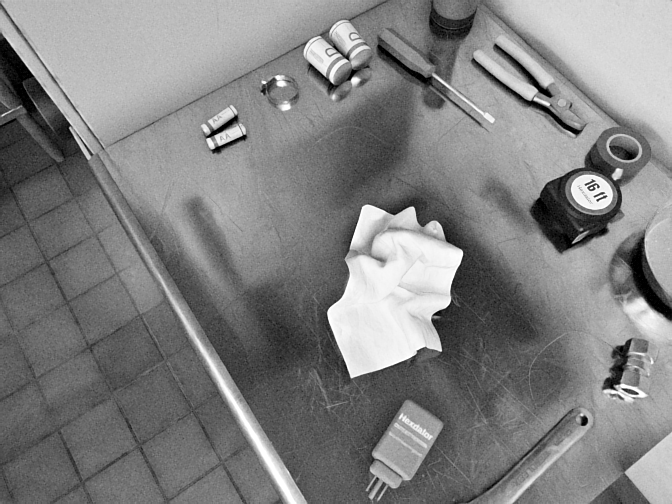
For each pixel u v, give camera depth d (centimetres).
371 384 54.1
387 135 66.5
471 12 71.6
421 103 68.4
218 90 70.0
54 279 157.3
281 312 57.4
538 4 69.8
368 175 64.2
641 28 59.4
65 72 57.6
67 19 53.2
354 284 52.8
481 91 69.0
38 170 173.0
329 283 58.7
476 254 59.7
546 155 64.8
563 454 50.4
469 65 70.8
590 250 59.6
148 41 60.6
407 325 53.0
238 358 55.5
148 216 62.6
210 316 57.4
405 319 53.3
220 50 67.7
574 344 55.4
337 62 67.1
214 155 65.8
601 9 62.4
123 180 64.6
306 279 58.9
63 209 166.9
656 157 67.0
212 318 57.3
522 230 60.8
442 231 58.0
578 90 69.0
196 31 63.3
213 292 58.5
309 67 71.3
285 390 54.1
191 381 144.3
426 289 57.6
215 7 62.3
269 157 65.6
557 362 54.6
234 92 69.8
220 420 140.0
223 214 62.5
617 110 68.2
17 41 52.6
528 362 54.7
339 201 62.8
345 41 68.9
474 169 64.2
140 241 61.5
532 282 58.2
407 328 53.0
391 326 56.2
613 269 58.6
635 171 62.0
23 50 53.7
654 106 63.3
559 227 60.9
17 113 150.8
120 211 63.4
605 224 58.6
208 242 61.0
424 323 54.3
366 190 63.4
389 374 54.5
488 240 60.4
